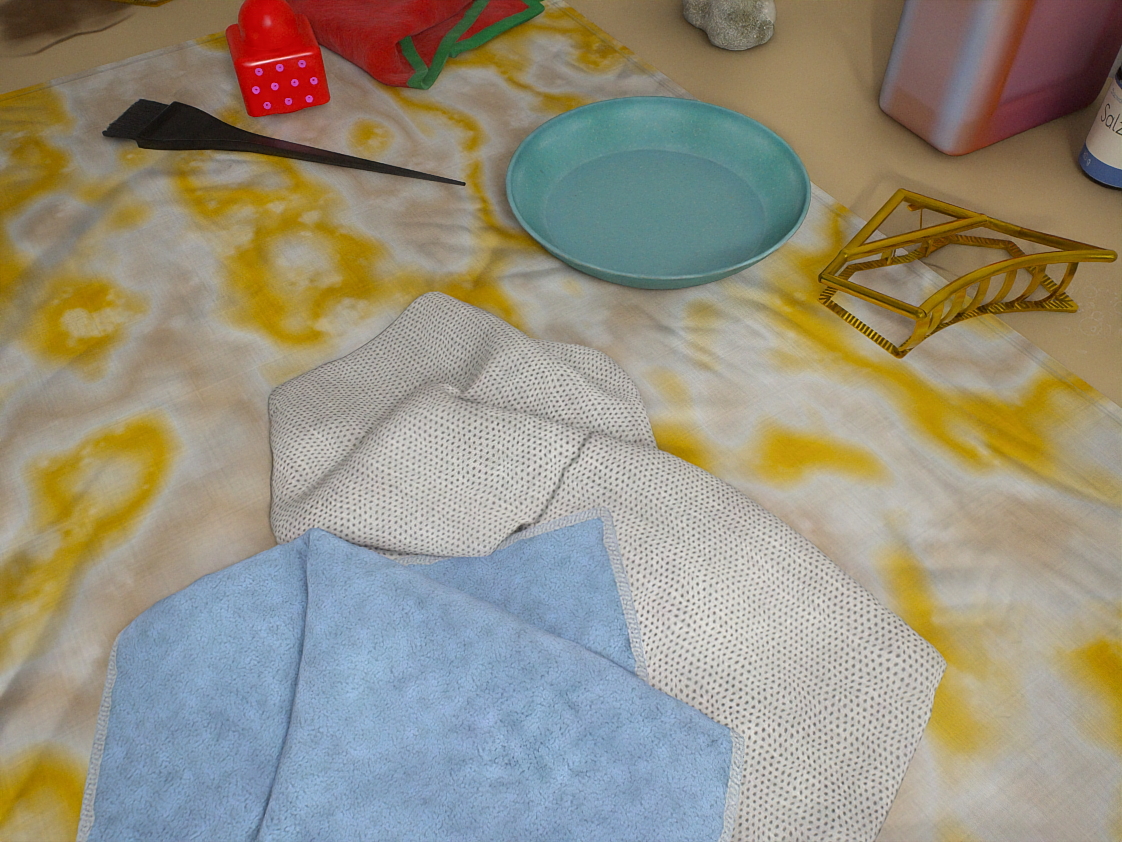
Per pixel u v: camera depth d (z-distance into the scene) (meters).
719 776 0.293
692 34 0.622
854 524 0.373
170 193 0.515
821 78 0.586
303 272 0.472
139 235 0.492
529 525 0.362
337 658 0.315
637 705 0.302
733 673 0.328
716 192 0.503
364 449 0.368
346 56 0.584
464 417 0.367
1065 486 0.384
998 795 0.306
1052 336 0.441
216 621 0.330
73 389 0.423
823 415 0.409
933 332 0.440
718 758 0.295
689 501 0.355
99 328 0.448
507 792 0.294
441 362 0.420
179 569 0.363
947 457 0.394
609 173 0.515
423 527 0.352
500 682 0.307
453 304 0.427
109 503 0.383
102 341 0.443
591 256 0.471
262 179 0.522
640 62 0.597
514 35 0.620
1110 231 0.489
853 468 0.391
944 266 0.473
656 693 0.306
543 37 0.618
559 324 0.447
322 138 0.547
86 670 0.337
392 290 0.463
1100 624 0.345
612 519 0.349
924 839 0.298
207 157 0.536
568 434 0.363
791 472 0.390
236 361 0.434
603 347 0.437
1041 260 0.422
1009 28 0.474
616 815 0.286
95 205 0.509
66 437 0.406
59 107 0.571
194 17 0.643
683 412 0.411
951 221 0.462
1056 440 0.399
